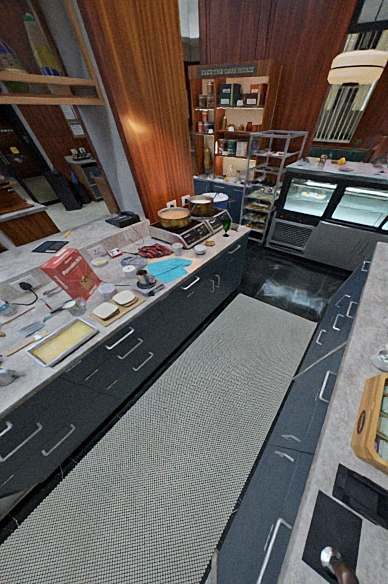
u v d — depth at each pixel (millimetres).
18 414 788
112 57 930
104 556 1026
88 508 1148
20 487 1022
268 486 891
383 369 819
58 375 838
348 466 610
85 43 888
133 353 1257
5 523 1108
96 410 1242
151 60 1060
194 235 1516
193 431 1423
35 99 854
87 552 1035
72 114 3918
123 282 1232
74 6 813
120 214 1578
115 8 860
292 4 1853
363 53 1516
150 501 1170
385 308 1092
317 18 1837
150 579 977
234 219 3509
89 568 999
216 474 1258
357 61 1548
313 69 2065
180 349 1906
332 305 1972
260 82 2315
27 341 921
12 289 1082
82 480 1233
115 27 889
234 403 1559
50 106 3643
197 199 1750
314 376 1192
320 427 759
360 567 477
